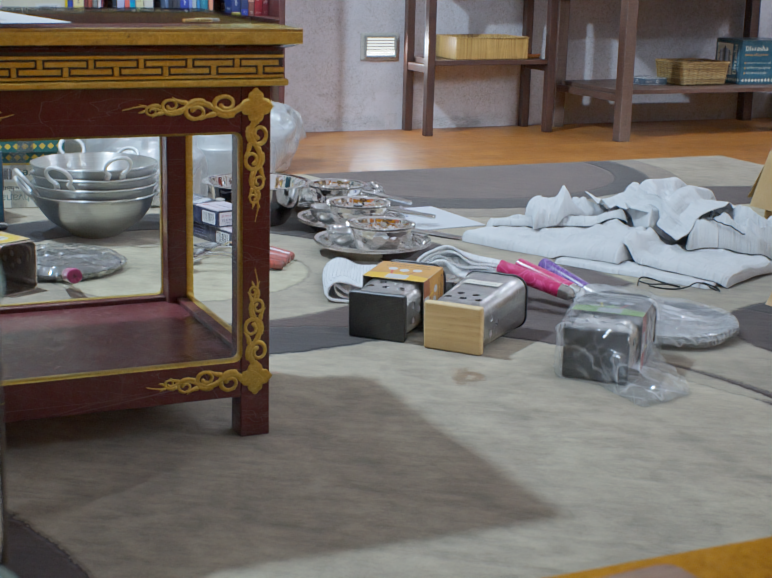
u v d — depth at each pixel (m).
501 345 2.549
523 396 2.256
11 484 1.838
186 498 1.805
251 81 1.903
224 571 1.596
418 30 5.660
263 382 2.032
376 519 1.752
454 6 5.702
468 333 2.472
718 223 3.240
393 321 2.543
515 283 2.611
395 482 1.877
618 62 5.437
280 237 3.464
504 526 1.740
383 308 2.544
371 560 1.634
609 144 5.403
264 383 2.034
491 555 1.655
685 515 1.788
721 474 1.934
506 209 3.919
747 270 3.110
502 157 4.987
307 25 5.463
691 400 2.256
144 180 3.347
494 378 2.349
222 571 1.596
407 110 5.662
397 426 2.099
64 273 2.809
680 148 5.336
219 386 2.006
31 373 1.952
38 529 1.699
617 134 5.480
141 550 1.646
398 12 5.607
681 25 6.170
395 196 4.087
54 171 3.270
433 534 1.711
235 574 1.589
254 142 1.943
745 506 1.822
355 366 2.398
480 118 5.866
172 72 1.861
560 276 2.823
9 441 1.997
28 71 1.785
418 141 5.360
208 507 1.778
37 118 1.816
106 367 1.988
